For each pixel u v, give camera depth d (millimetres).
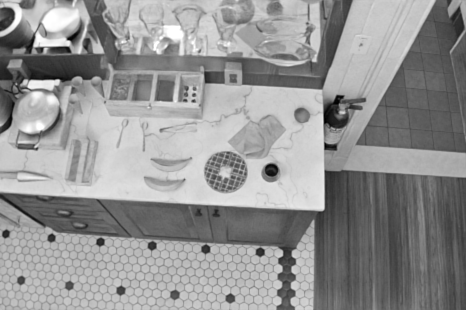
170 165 1814
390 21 1527
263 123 1890
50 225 2424
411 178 2825
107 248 2669
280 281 2615
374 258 2658
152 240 2688
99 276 2614
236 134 1898
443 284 2603
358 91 1988
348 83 1934
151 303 2567
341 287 2602
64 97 1863
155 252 2665
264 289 2598
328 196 2783
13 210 2126
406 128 2943
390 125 2947
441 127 2948
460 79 2978
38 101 1781
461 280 2610
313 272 2631
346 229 2716
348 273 2629
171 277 2618
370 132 2928
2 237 2682
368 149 2885
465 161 2863
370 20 1534
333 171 2837
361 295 2586
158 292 2588
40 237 2685
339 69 1839
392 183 2813
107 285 2597
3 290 2573
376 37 1620
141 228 2368
